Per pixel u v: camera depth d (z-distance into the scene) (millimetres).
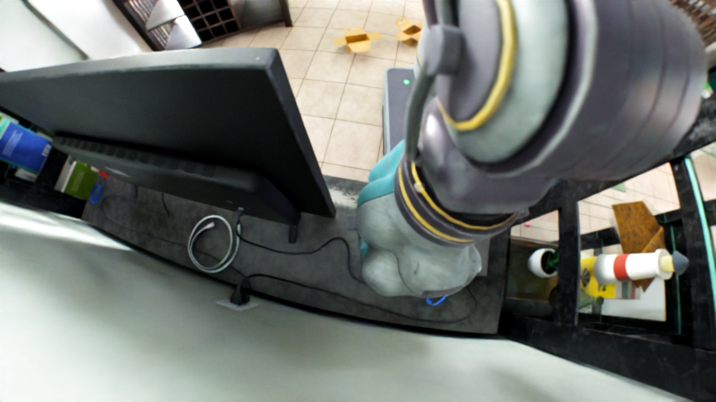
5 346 94
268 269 716
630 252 506
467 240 141
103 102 262
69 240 458
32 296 168
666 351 206
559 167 56
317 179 419
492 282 693
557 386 282
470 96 63
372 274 207
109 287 315
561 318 463
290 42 1781
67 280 253
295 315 620
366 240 211
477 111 62
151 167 411
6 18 629
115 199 791
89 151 428
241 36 1840
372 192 195
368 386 280
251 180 394
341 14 1893
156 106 258
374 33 1679
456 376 345
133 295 335
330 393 243
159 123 306
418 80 76
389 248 201
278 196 491
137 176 526
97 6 1054
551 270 744
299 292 695
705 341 166
